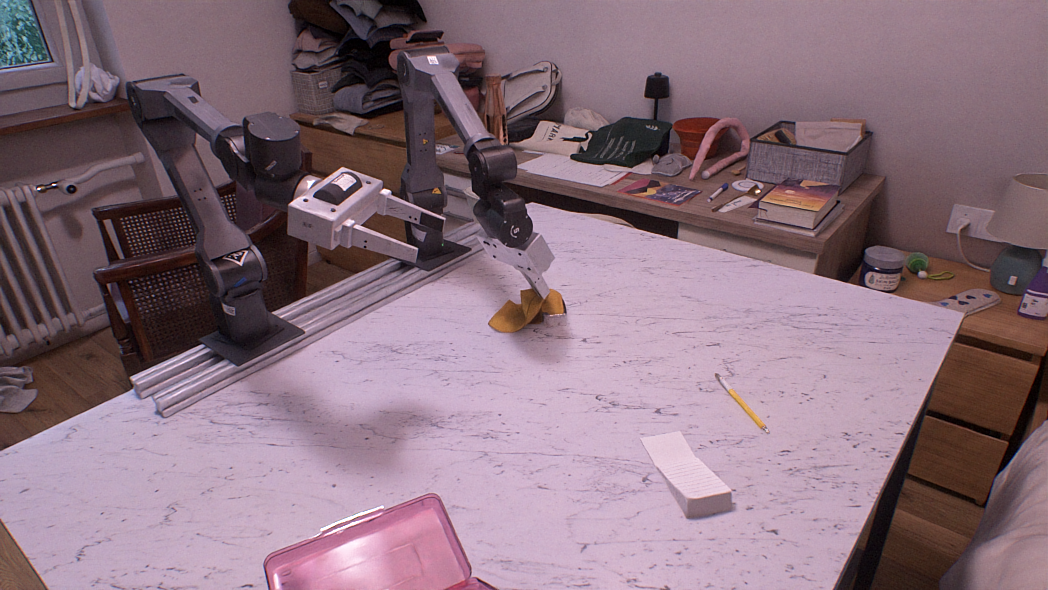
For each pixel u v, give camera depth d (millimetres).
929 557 1762
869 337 1137
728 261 1413
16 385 2558
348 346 1170
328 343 1181
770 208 1743
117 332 1984
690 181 2104
